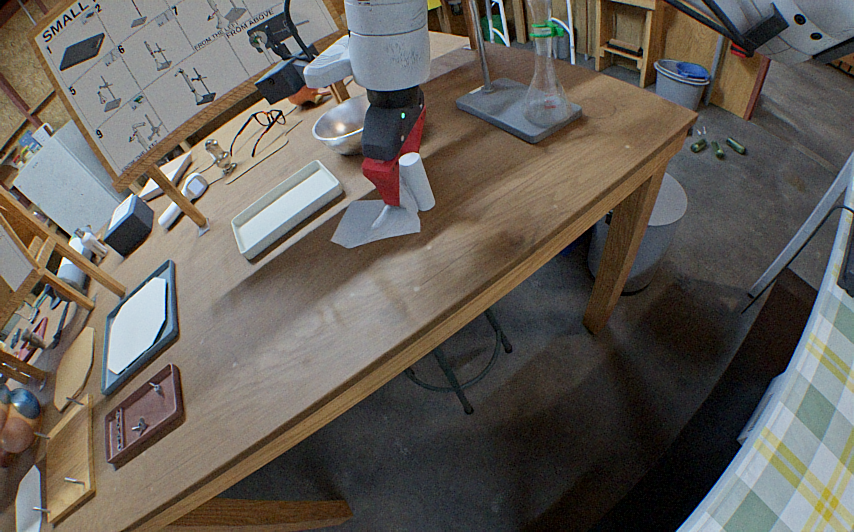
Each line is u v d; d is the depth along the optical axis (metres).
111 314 0.539
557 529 0.845
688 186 1.433
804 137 1.408
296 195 0.572
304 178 0.597
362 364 0.361
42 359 0.568
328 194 0.526
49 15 0.225
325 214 0.524
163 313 0.483
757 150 1.448
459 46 0.829
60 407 0.436
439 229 0.445
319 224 0.513
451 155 0.531
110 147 0.358
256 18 0.386
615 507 0.675
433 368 1.260
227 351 0.417
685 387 0.971
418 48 0.250
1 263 0.305
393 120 0.301
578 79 0.596
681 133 0.465
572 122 0.515
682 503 0.623
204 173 0.781
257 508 0.636
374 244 0.458
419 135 0.398
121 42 0.307
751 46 0.150
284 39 0.418
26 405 0.401
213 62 0.387
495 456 1.028
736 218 1.261
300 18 0.414
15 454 0.405
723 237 1.232
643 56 1.810
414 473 1.053
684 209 0.880
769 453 0.252
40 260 0.364
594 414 1.020
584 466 0.935
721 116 1.672
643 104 0.509
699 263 1.203
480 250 0.410
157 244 0.648
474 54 0.770
